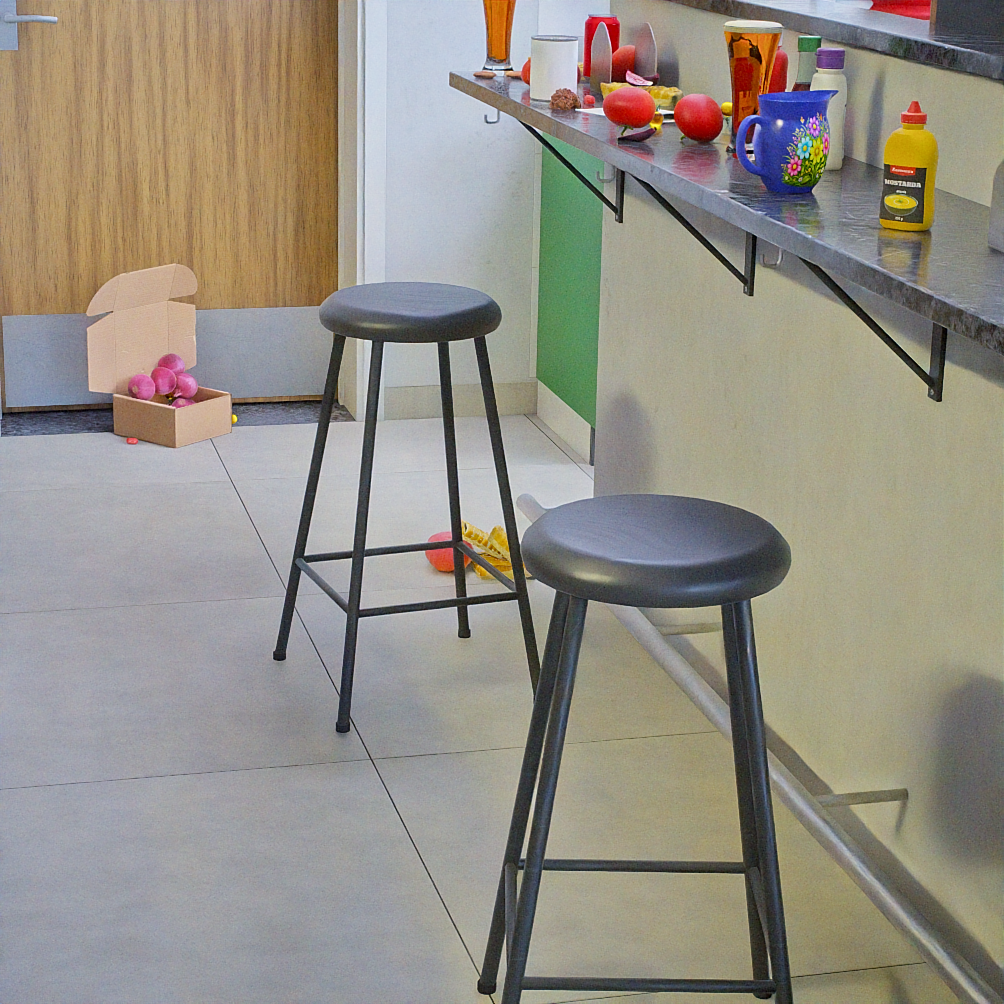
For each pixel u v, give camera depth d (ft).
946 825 10.118
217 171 19.323
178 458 18.265
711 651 13.093
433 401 19.636
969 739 9.845
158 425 18.586
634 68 13.346
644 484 14.165
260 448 18.612
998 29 10.109
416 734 12.799
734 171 10.205
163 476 17.752
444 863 11.209
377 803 11.882
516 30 18.910
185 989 9.941
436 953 10.309
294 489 17.481
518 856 9.665
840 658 11.215
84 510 16.830
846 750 11.201
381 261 19.143
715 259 12.683
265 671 13.703
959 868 10.010
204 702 13.198
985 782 9.715
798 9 11.400
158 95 19.018
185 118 19.128
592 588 8.327
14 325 19.260
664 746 12.707
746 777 9.496
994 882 9.680
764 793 8.577
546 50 12.442
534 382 19.820
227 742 12.629
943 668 10.065
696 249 12.985
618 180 14.276
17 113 18.772
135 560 15.714
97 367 18.599
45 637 14.192
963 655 9.860
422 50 18.760
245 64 19.125
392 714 13.081
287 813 11.737
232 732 12.770
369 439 12.624
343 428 19.288
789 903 10.867
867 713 10.921
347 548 16.077
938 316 7.522
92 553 15.844
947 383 9.875
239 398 19.940
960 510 9.815
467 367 19.646
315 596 15.059
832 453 11.179
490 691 13.463
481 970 10.164
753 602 12.374
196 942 10.361
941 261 8.130
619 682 13.651
